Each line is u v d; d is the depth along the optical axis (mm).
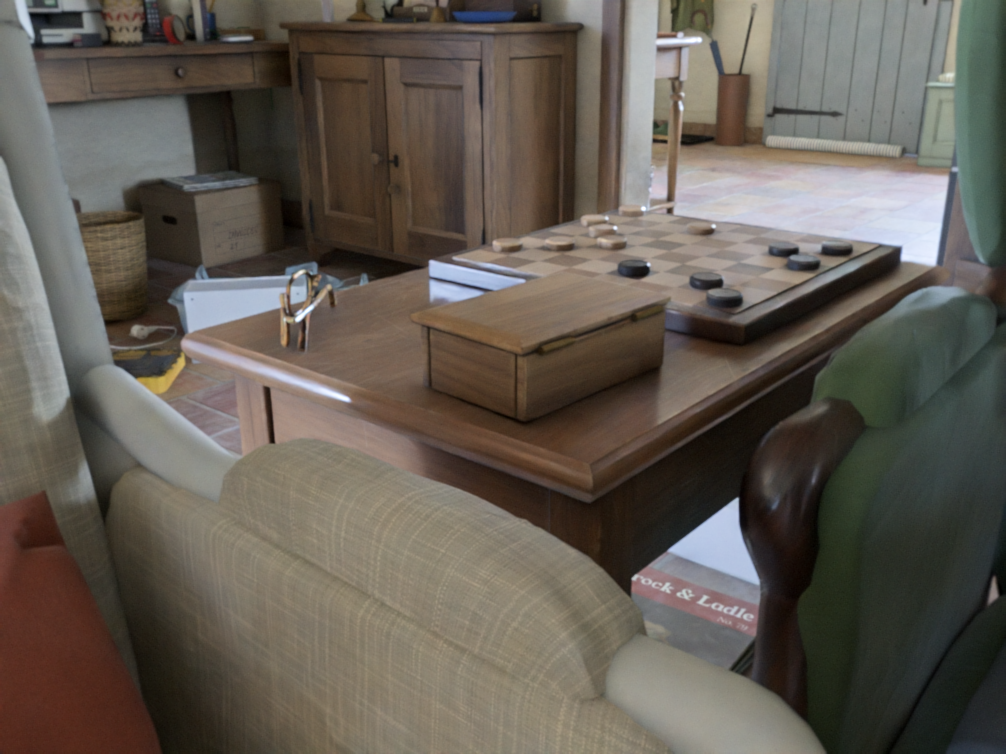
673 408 652
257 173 4123
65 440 588
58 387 588
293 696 505
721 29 6549
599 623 398
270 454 520
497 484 665
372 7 3569
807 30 6154
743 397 693
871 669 641
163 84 3147
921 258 3601
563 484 578
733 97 6376
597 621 398
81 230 2794
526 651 397
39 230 619
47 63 2865
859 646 605
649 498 661
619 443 601
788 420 596
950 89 5417
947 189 2936
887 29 5858
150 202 3580
